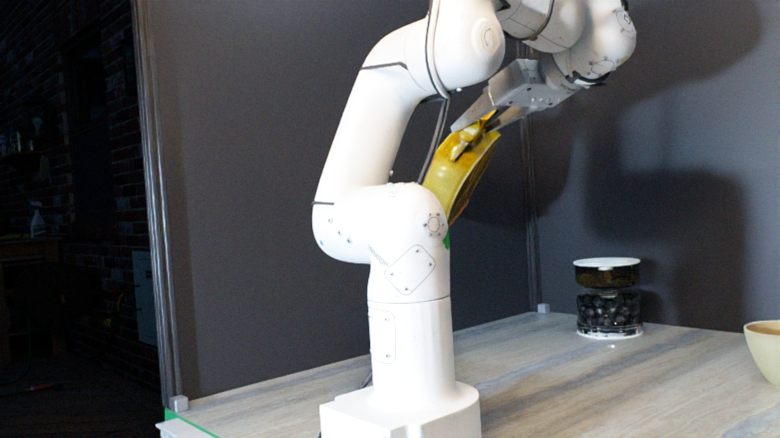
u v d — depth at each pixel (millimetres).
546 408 808
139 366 3783
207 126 957
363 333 1140
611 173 1288
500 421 773
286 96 1044
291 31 1051
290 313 1045
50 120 4602
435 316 608
